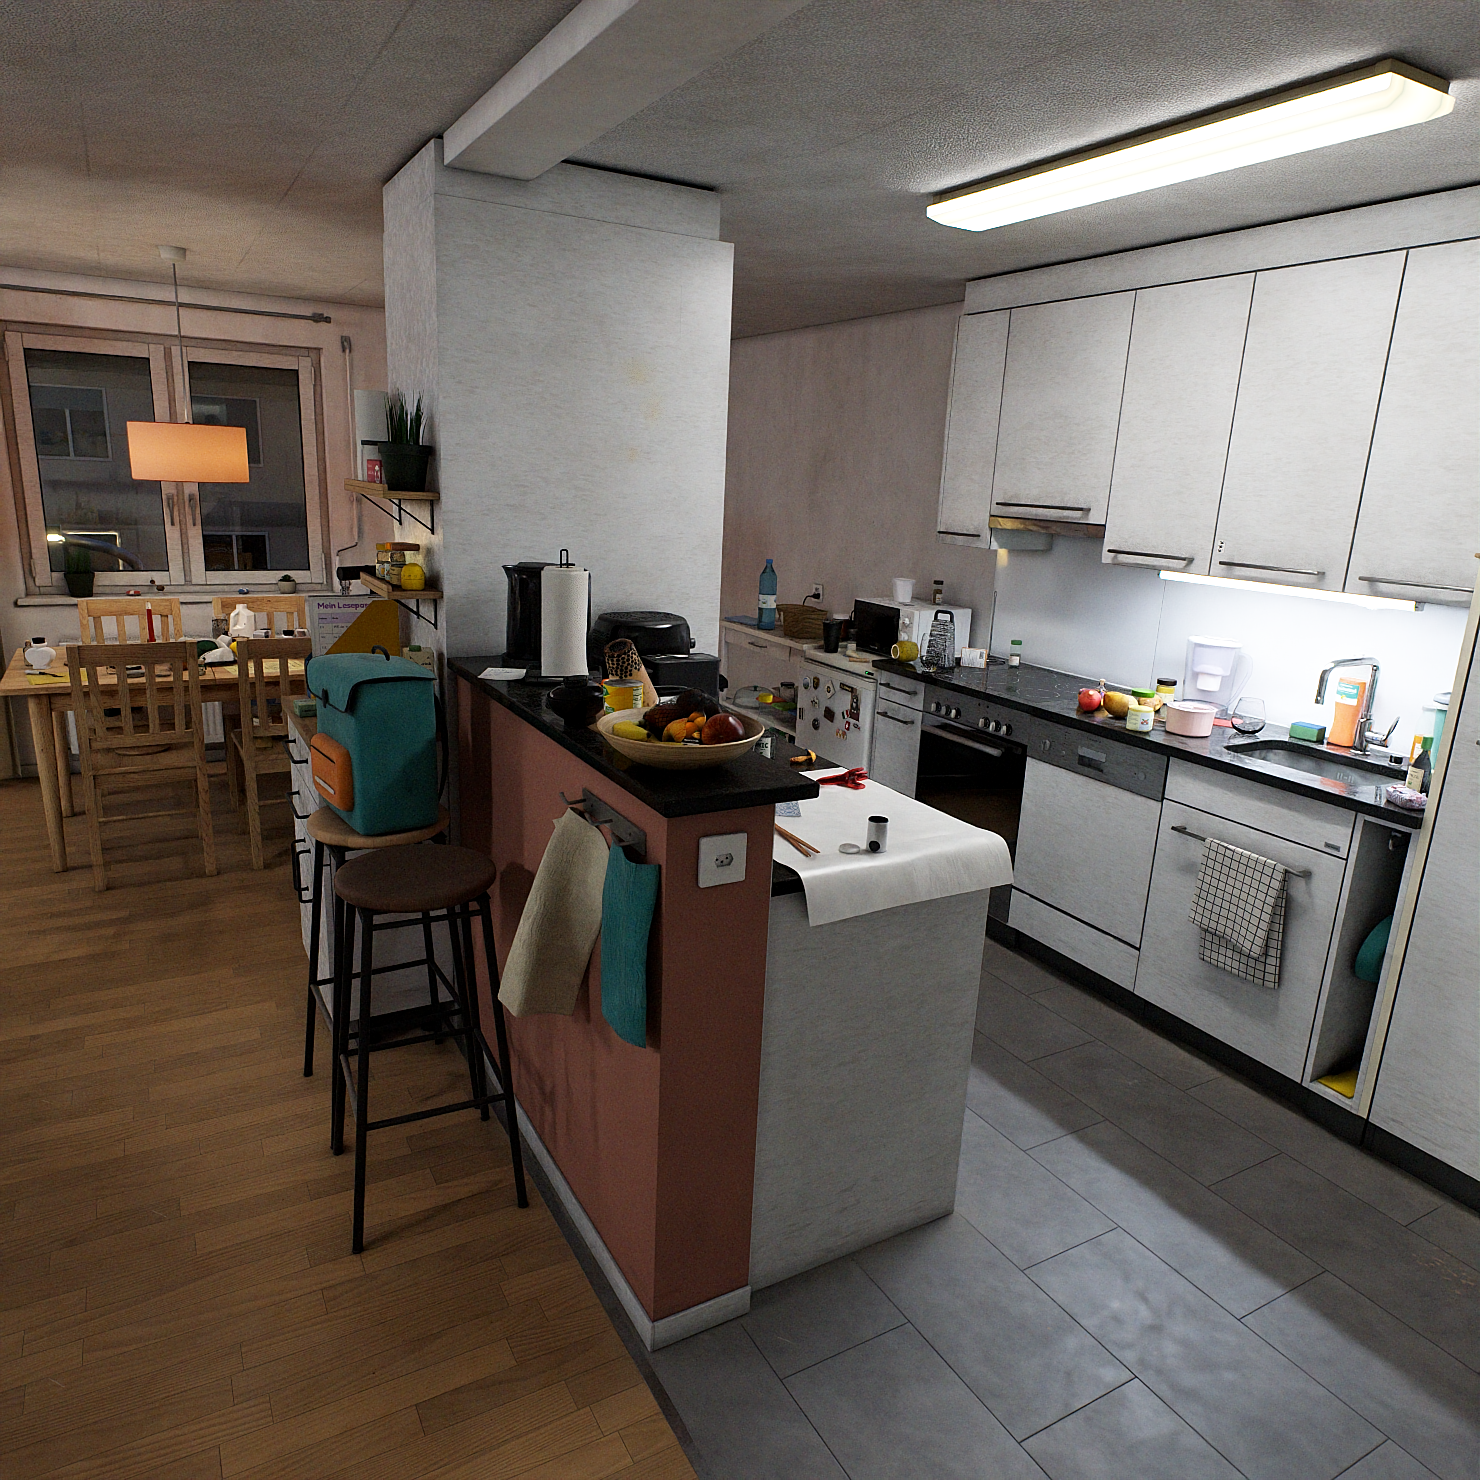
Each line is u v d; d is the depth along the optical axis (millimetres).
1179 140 2126
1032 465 3696
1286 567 2915
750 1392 1888
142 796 4928
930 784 3978
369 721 2315
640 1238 1971
